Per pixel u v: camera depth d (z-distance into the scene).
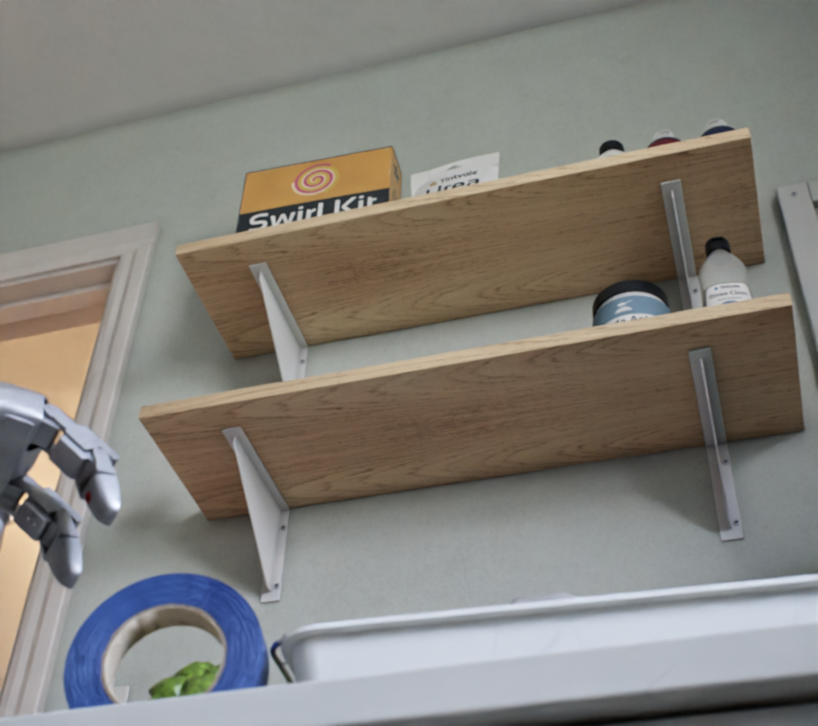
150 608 0.839
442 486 1.551
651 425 1.455
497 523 1.491
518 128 1.982
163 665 1.493
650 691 0.631
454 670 0.670
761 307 1.316
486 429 1.470
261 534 1.516
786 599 0.737
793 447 1.443
